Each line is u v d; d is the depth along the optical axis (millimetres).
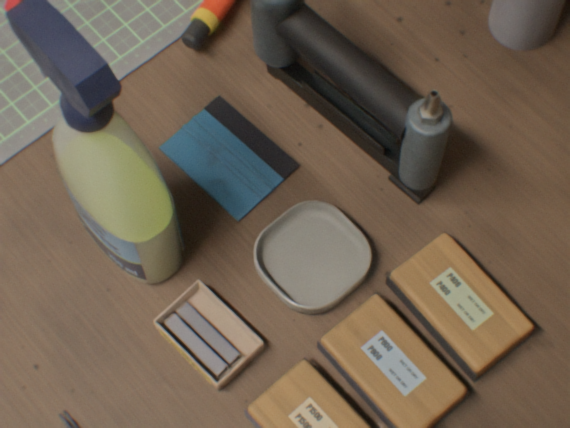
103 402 824
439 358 832
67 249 880
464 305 825
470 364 808
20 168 914
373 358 808
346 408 793
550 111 926
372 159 909
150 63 957
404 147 823
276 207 892
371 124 892
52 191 903
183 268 870
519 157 907
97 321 852
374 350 811
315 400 796
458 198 892
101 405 823
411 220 884
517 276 860
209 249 877
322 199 894
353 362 808
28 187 906
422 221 883
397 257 870
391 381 800
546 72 943
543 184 895
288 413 792
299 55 898
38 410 822
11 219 893
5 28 973
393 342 814
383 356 809
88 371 834
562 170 901
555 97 932
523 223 880
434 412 790
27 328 851
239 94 940
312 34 832
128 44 962
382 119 817
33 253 879
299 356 836
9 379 833
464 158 908
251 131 918
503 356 831
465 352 809
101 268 872
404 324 820
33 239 885
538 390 820
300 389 800
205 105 936
